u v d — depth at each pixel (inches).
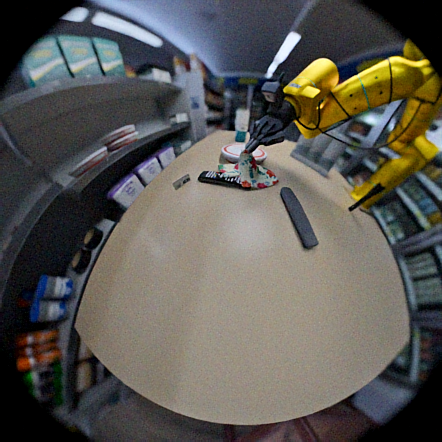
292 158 18.83
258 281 5.93
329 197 11.17
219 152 18.11
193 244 7.47
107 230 12.28
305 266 6.20
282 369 2.27
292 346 3.14
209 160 15.72
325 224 8.37
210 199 10.13
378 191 4.82
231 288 5.74
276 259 6.72
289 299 5.03
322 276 5.55
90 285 4.41
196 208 9.47
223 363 2.92
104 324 3.02
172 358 2.87
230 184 10.88
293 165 16.28
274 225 8.38
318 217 8.91
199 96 27.15
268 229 8.17
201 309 4.95
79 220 11.01
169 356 2.92
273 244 7.40
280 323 4.20
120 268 5.89
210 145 21.50
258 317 4.59
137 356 2.41
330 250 6.69
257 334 3.96
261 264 6.58
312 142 13.97
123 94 8.34
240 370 2.59
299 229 7.45
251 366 2.71
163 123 28.18
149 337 3.45
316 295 4.84
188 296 5.38
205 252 7.13
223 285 5.85
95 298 3.94
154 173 21.98
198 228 8.25
